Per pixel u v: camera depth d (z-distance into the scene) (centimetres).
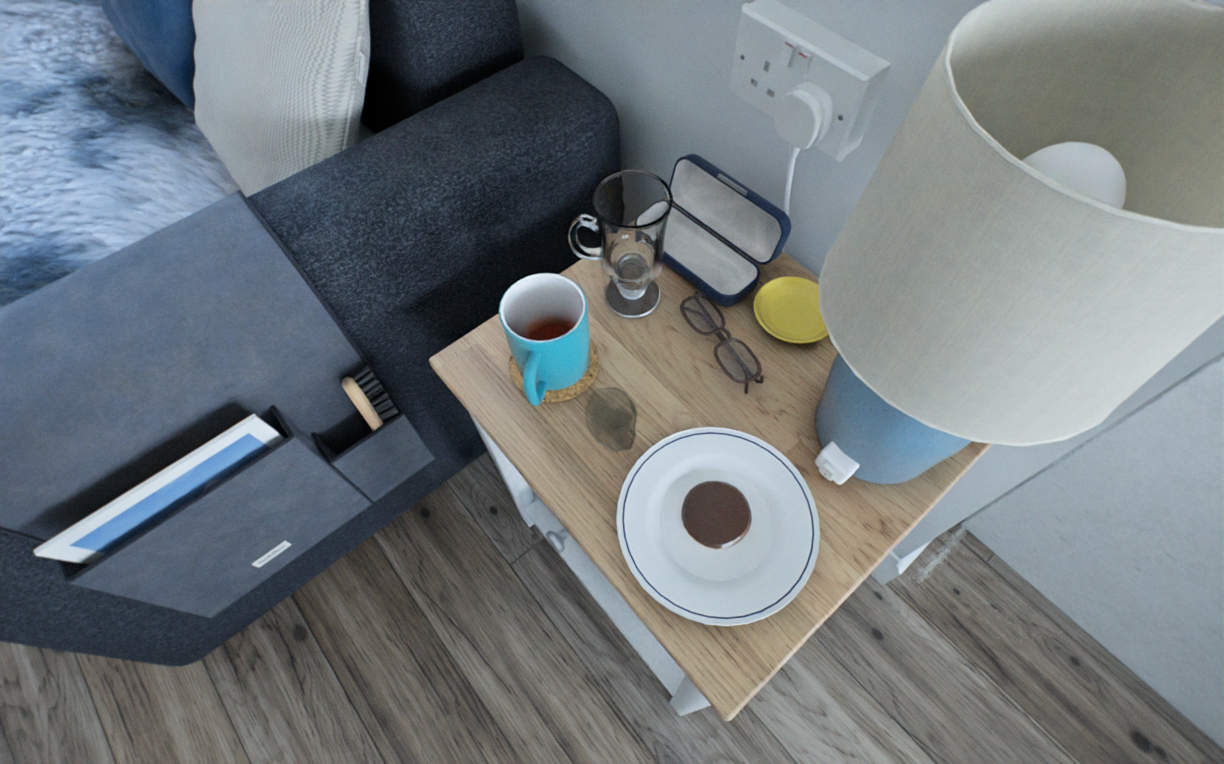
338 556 100.7
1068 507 89.2
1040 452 64.0
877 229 35.5
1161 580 83.9
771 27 55.1
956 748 94.0
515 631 103.5
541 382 60.4
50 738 96.8
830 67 52.8
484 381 64.0
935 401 37.0
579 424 61.4
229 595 78.3
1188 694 92.3
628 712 97.2
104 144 102.0
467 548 110.6
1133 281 26.6
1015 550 103.7
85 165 101.6
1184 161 36.3
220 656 102.3
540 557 109.6
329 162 69.4
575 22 82.9
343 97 74.2
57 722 97.9
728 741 95.0
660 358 65.1
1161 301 27.3
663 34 71.2
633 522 54.7
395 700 98.6
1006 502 98.6
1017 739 94.5
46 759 95.4
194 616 85.5
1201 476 71.0
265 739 96.2
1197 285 26.5
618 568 54.3
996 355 32.4
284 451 66.3
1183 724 95.1
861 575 53.6
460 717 97.3
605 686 99.1
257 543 74.6
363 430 81.8
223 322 59.0
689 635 51.4
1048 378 32.4
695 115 75.1
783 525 54.7
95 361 55.7
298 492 73.0
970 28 33.0
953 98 28.4
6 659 102.6
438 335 79.6
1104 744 94.0
